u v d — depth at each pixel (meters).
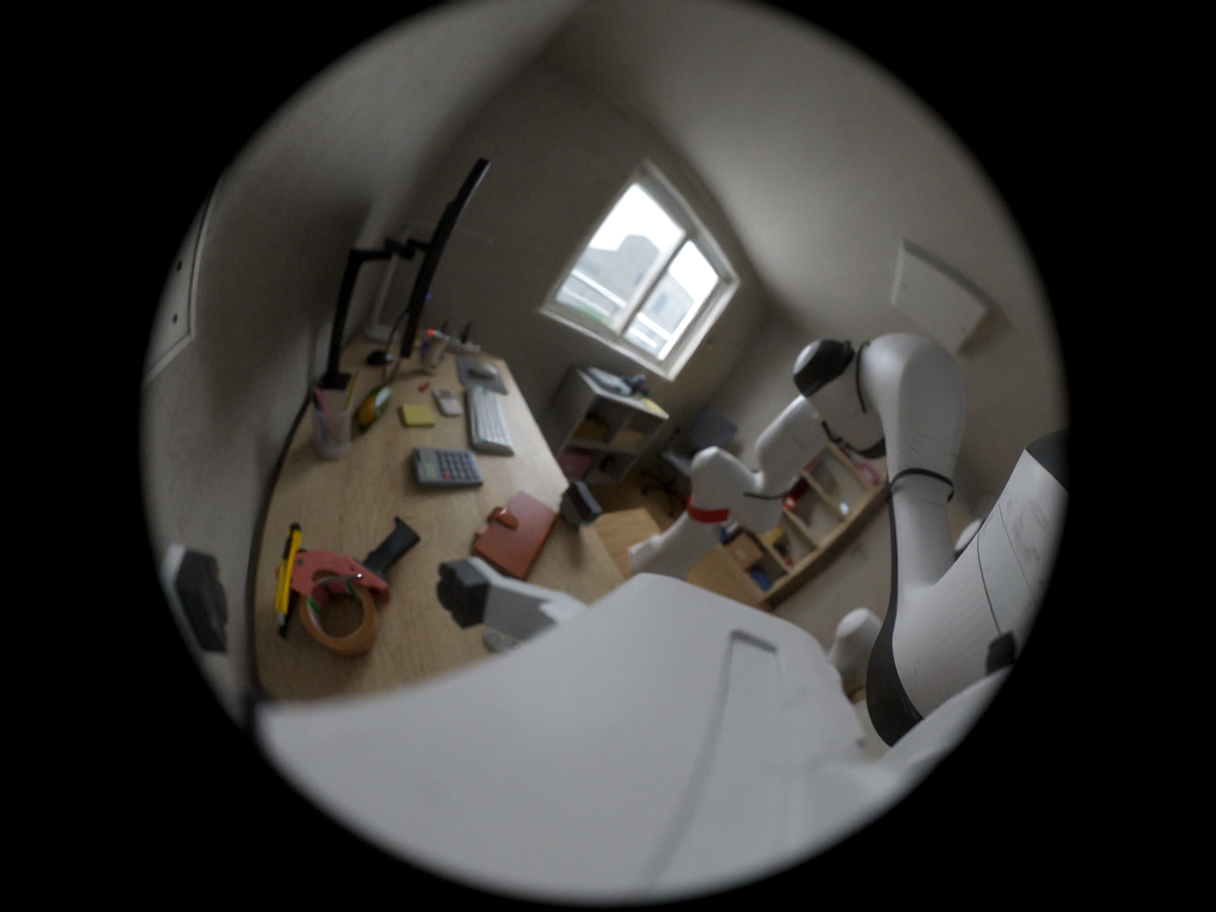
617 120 0.688
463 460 0.524
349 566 0.193
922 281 0.426
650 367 2.041
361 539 0.270
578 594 0.438
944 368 0.090
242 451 0.119
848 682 1.215
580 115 0.620
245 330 0.087
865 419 0.252
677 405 2.627
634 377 2.062
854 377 0.240
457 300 1.067
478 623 0.066
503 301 1.199
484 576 0.071
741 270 1.801
